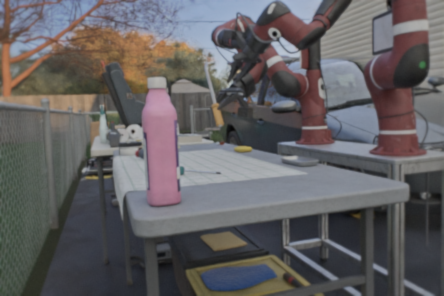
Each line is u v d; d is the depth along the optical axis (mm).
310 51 1966
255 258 1561
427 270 2085
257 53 1331
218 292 1297
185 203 794
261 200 794
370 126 2952
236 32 1386
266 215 770
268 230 2885
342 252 2063
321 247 2256
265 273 1387
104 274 2205
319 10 1263
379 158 1370
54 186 3149
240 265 1516
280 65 1865
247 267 1448
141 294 1942
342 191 847
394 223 1322
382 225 2894
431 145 2577
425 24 1195
